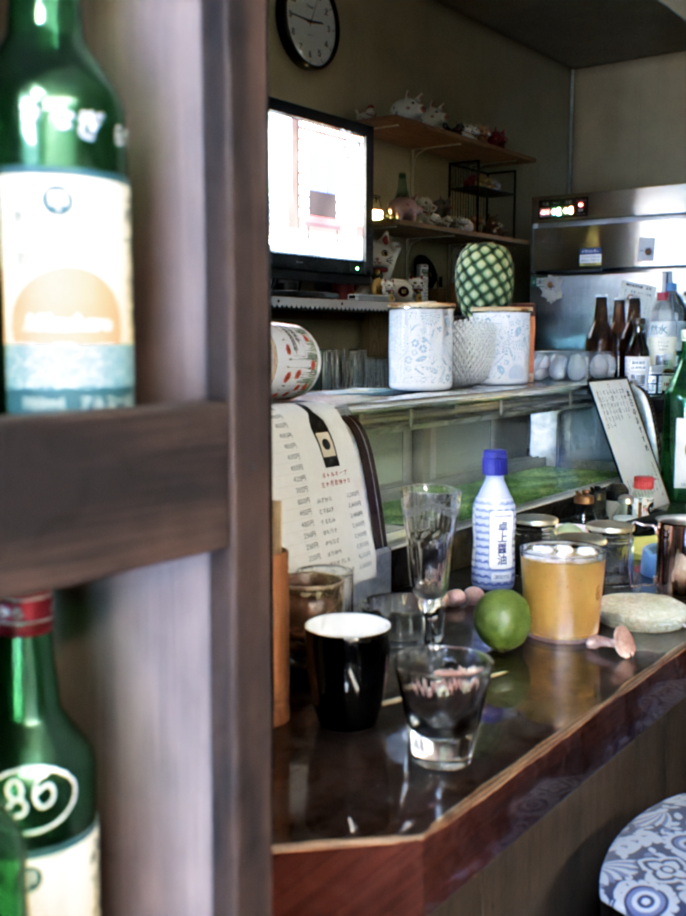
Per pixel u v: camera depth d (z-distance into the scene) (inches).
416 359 74.60
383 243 144.59
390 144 158.52
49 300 19.48
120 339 20.47
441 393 72.59
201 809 23.26
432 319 74.33
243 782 22.55
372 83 153.68
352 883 31.20
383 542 60.45
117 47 22.66
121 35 22.56
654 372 102.52
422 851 31.46
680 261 162.38
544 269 175.71
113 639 24.50
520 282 196.68
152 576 23.53
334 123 128.92
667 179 199.40
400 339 75.02
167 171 22.13
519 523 64.68
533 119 196.36
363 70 151.66
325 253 129.84
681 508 91.42
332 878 31.09
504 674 46.32
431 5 165.17
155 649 23.68
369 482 59.94
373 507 59.95
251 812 22.84
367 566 58.42
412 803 33.55
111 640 24.55
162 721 23.76
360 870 31.20
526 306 89.05
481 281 88.77
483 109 180.81
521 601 49.37
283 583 39.64
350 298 131.91
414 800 33.77
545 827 59.63
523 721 40.69
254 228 21.64
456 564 67.05
